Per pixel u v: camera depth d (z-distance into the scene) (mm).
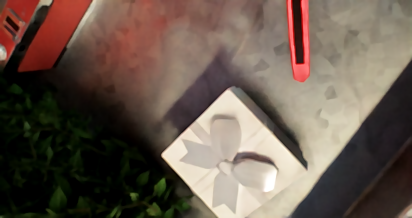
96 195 254
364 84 234
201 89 280
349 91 238
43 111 279
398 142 234
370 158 243
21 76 327
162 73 290
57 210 217
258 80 260
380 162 241
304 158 241
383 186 231
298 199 271
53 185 229
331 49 236
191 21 269
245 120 231
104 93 318
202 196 259
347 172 252
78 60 320
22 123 267
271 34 249
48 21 265
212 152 246
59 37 293
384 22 221
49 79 339
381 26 222
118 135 324
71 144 279
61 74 332
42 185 233
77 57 320
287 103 256
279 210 279
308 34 240
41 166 235
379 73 229
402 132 232
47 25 268
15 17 249
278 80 255
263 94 262
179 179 309
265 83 259
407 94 225
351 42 231
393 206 202
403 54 221
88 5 290
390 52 223
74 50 319
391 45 222
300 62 243
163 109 298
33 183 230
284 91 255
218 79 272
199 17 266
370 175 246
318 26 236
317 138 254
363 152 244
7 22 256
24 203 214
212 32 265
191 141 251
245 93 266
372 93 233
